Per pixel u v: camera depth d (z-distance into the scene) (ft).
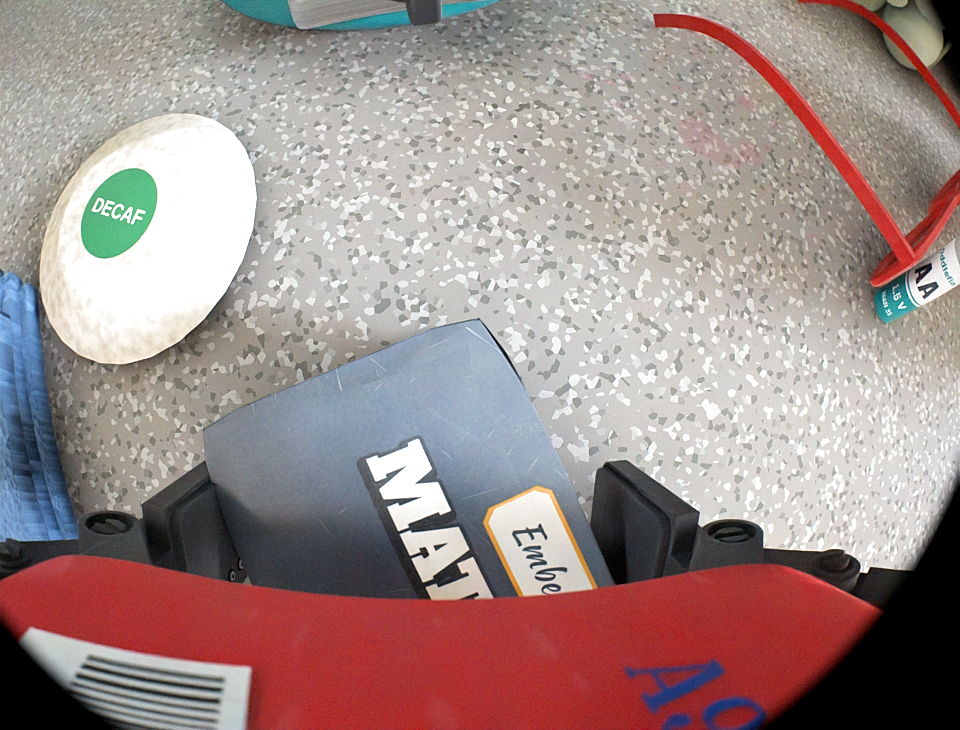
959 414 0.376
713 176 0.510
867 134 0.546
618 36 0.592
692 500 0.385
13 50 0.672
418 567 0.275
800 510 0.368
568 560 0.275
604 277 0.468
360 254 0.481
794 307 0.450
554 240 0.483
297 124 0.541
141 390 0.431
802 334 0.438
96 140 0.552
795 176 0.512
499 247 0.481
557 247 0.480
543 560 0.275
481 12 0.607
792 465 0.388
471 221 0.491
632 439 0.410
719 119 0.542
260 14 0.539
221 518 0.294
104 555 0.172
